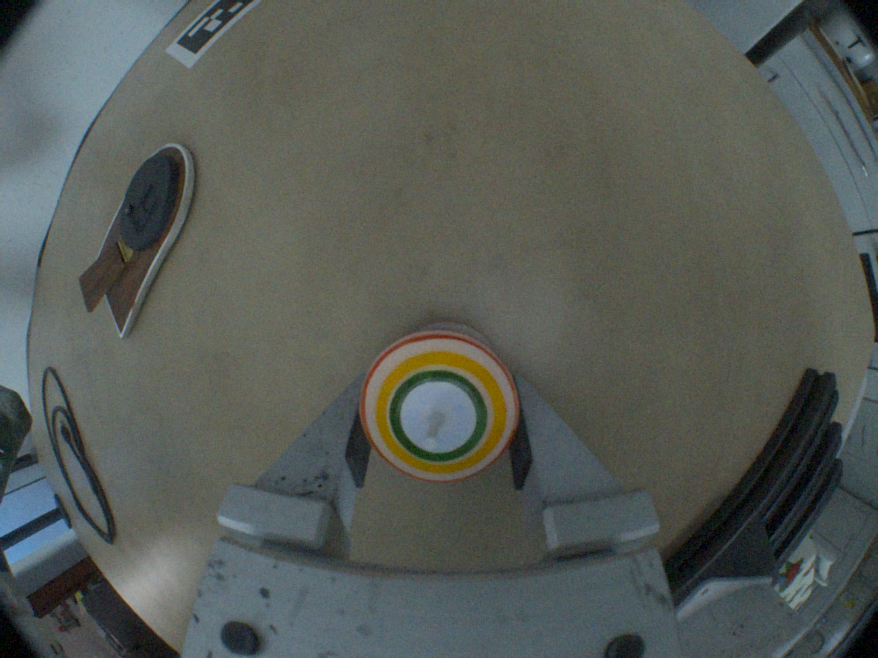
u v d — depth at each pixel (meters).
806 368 0.113
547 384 0.130
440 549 0.139
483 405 0.072
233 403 0.142
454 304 0.130
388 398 0.074
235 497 0.054
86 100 0.117
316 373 0.137
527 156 0.124
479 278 0.129
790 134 0.101
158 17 0.116
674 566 0.119
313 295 0.135
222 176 0.136
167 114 0.137
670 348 0.124
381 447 0.076
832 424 0.092
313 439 0.075
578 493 0.060
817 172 0.099
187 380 0.145
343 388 0.136
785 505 0.100
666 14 0.104
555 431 0.077
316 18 0.125
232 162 0.135
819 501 0.087
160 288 0.143
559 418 0.081
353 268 0.133
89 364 0.157
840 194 0.300
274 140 0.132
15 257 0.121
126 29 0.091
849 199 0.269
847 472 0.553
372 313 0.133
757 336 0.118
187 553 0.160
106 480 0.167
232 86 0.132
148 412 0.151
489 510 0.135
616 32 0.112
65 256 0.157
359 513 0.140
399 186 0.129
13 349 0.155
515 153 0.124
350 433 0.078
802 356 0.114
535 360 0.129
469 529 0.137
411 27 0.122
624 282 0.124
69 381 0.165
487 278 0.129
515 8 0.116
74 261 0.155
